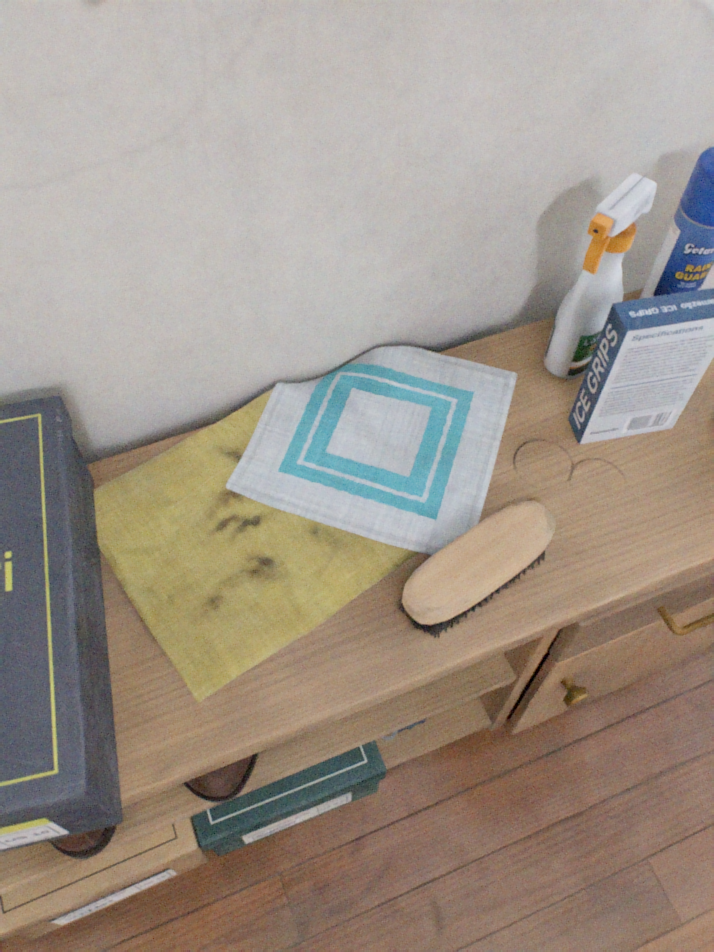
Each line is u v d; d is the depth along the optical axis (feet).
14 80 1.786
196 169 2.145
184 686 2.321
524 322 3.293
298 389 2.877
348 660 2.365
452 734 3.502
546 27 2.211
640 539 2.582
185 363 2.718
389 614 2.442
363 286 2.755
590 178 2.762
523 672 2.952
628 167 2.792
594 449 2.764
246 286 2.548
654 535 2.590
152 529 2.583
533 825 3.570
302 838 3.535
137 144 2.022
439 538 2.573
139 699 2.300
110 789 2.054
